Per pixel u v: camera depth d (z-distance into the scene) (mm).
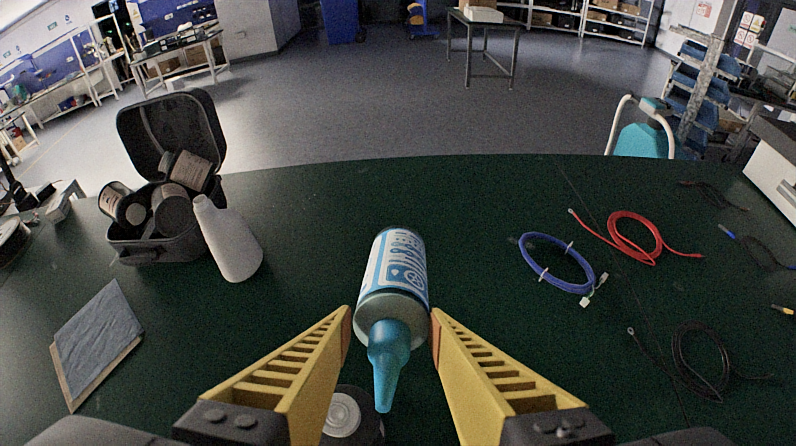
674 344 436
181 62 5372
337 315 151
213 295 587
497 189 762
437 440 396
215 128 668
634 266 572
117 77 5317
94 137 3589
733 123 2243
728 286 499
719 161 2275
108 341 502
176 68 5134
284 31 5190
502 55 4249
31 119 5438
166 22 4667
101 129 3781
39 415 370
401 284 181
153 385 449
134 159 699
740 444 286
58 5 3765
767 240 573
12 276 639
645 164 832
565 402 64
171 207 551
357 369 480
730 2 3417
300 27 6250
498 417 62
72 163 3071
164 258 618
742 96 1703
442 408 429
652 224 645
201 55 4869
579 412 57
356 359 492
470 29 2753
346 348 156
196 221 604
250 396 68
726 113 2004
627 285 542
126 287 605
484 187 769
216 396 62
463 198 744
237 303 573
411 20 4845
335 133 2643
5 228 710
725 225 629
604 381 422
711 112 1560
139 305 570
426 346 501
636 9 5246
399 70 3749
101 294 587
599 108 2953
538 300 543
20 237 725
